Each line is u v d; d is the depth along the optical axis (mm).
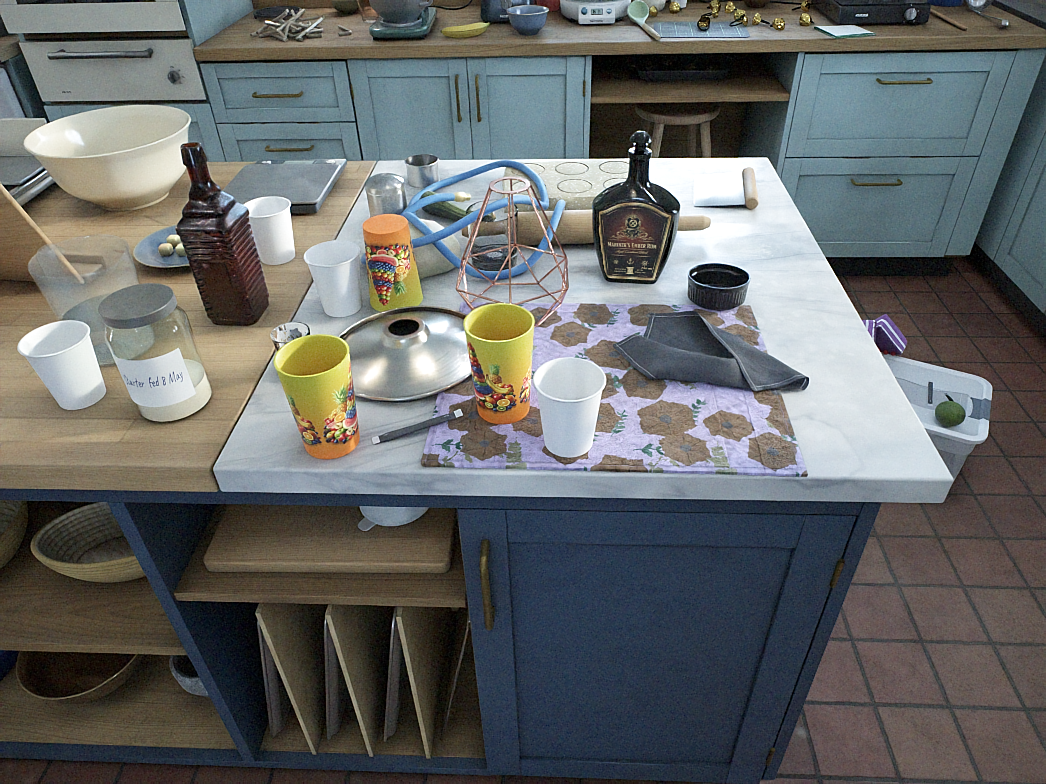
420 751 1355
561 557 971
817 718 1520
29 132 1506
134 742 1382
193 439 891
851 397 922
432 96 2520
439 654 1432
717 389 935
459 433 881
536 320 1073
